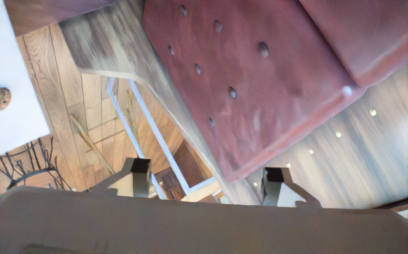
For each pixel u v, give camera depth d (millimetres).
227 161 861
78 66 957
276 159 786
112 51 992
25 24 896
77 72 2245
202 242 148
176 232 153
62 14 945
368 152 535
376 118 497
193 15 724
